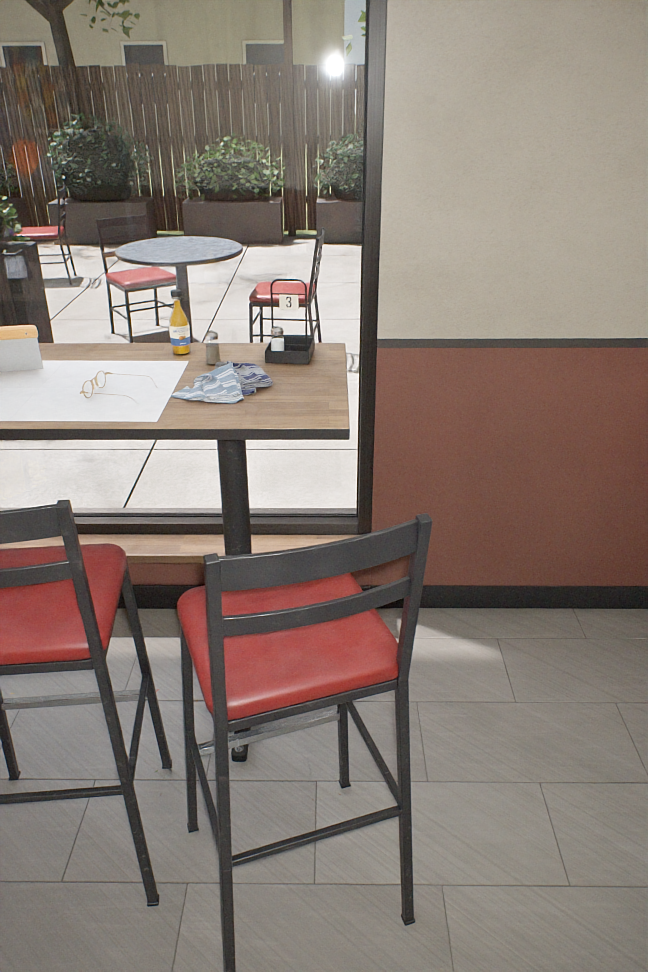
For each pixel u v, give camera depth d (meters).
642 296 2.289
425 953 1.724
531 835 1.988
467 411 2.468
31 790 2.123
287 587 1.641
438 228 2.206
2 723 2.042
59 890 1.863
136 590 2.798
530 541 2.693
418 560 1.295
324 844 1.968
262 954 1.724
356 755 2.224
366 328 2.364
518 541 2.694
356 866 1.913
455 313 2.321
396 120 2.077
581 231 2.205
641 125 2.075
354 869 1.906
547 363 2.390
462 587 2.783
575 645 2.643
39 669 1.518
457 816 2.040
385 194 2.165
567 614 2.794
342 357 2.084
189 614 1.576
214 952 1.729
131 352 2.132
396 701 1.502
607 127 2.078
